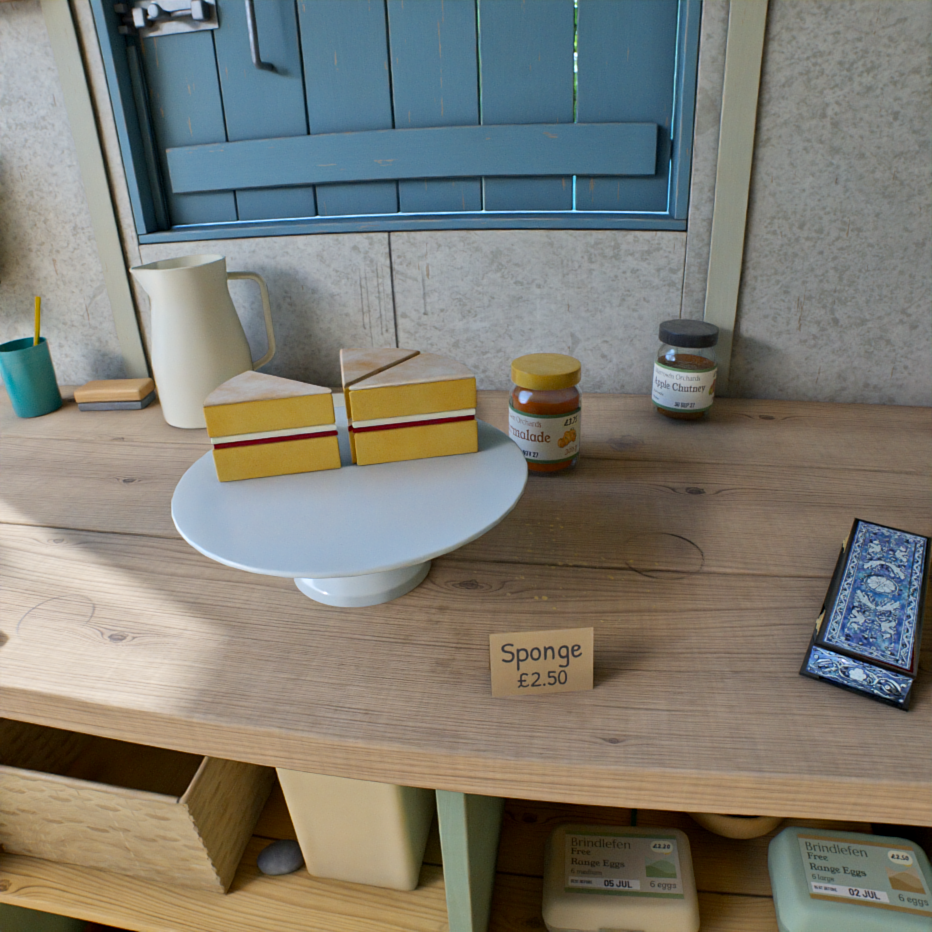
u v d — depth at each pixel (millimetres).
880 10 611
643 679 412
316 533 421
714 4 633
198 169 829
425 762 375
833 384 794
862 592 430
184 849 648
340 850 665
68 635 463
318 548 406
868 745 351
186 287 728
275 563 393
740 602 472
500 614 475
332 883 693
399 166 792
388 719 392
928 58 622
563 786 367
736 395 822
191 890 684
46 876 697
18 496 658
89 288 897
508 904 666
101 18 730
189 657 443
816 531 548
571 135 745
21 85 779
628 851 645
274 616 481
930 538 481
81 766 828
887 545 477
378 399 480
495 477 478
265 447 480
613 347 821
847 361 778
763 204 715
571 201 793
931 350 753
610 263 775
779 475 638
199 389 769
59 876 697
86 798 631
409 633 461
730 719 377
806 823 725
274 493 469
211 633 465
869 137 663
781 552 524
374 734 382
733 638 439
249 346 819
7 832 698
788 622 449
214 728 394
